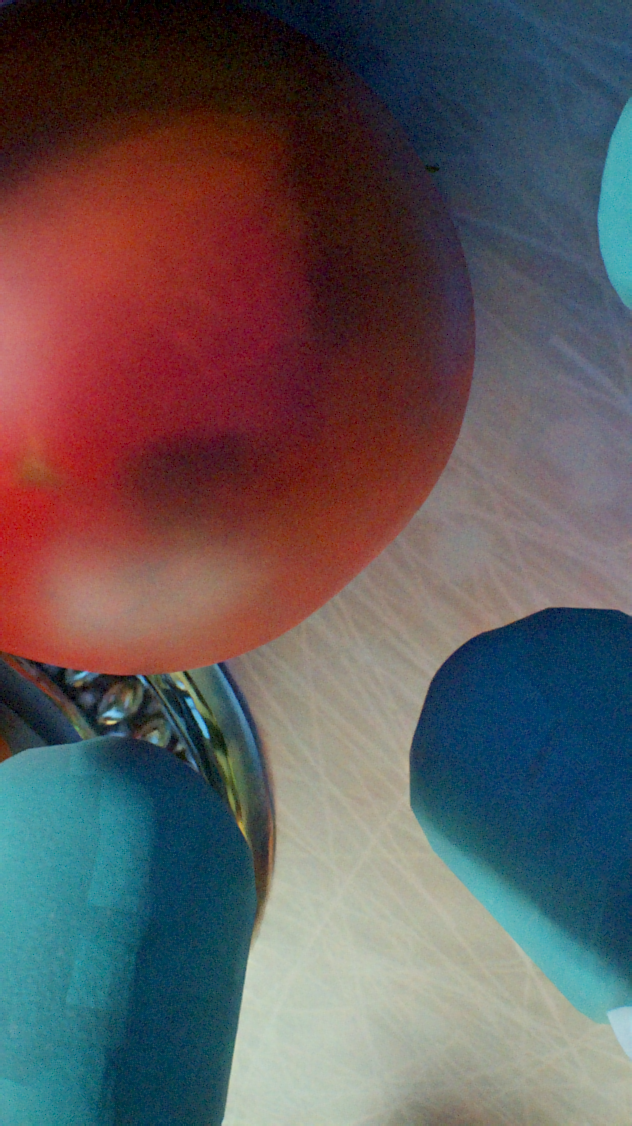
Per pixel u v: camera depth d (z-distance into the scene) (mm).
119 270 96
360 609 158
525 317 141
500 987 177
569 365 142
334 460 104
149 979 80
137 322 96
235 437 99
